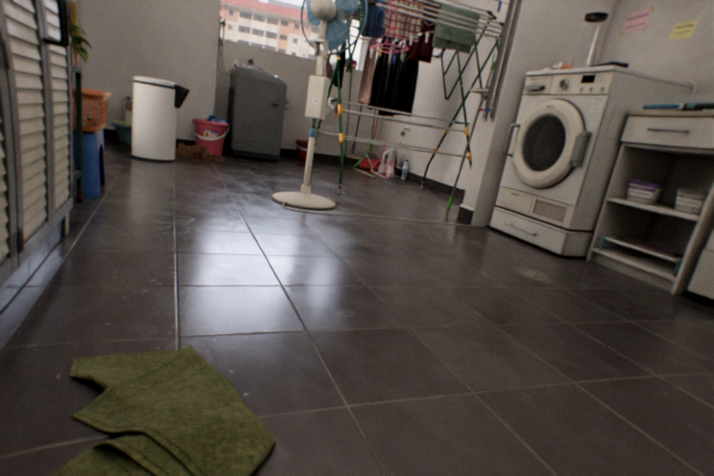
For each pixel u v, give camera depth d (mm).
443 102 4594
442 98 4615
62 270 1259
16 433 694
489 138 2842
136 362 888
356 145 5880
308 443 749
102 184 2371
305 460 712
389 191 3947
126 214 1897
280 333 1095
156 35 4172
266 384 887
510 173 2800
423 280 1668
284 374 929
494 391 1000
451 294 1571
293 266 1586
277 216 2303
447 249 2199
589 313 1617
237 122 4483
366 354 1062
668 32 2594
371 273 1648
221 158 3947
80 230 1608
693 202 2092
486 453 798
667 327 1611
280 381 904
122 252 1463
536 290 1780
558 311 1583
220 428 694
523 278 1917
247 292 1303
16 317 995
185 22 4227
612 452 866
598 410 999
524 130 2654
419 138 4991
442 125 4585
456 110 4377
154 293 1205
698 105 2032
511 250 2408
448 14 3270
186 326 1060
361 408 861
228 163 3998
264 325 1122
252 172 3703
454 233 2606
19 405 747
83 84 4078
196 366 891
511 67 2730
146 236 1657
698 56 2453
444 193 4443
